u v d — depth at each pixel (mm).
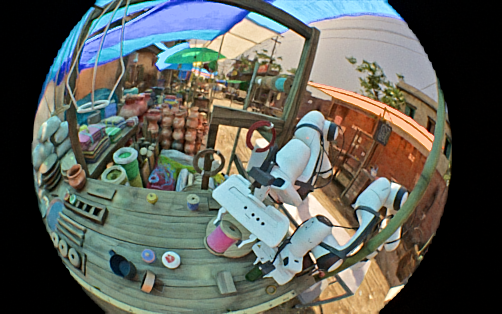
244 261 410
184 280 274
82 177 319
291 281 334
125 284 137
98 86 2202
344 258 204
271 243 225
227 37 2198
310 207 897
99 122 1129
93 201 329
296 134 505
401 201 195
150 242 352
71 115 220
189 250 393
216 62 2314
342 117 3900
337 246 255
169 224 463
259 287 309
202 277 308
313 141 446
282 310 501
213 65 2387
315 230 292
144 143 1420
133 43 1225
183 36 1753
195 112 2328
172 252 333
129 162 854
